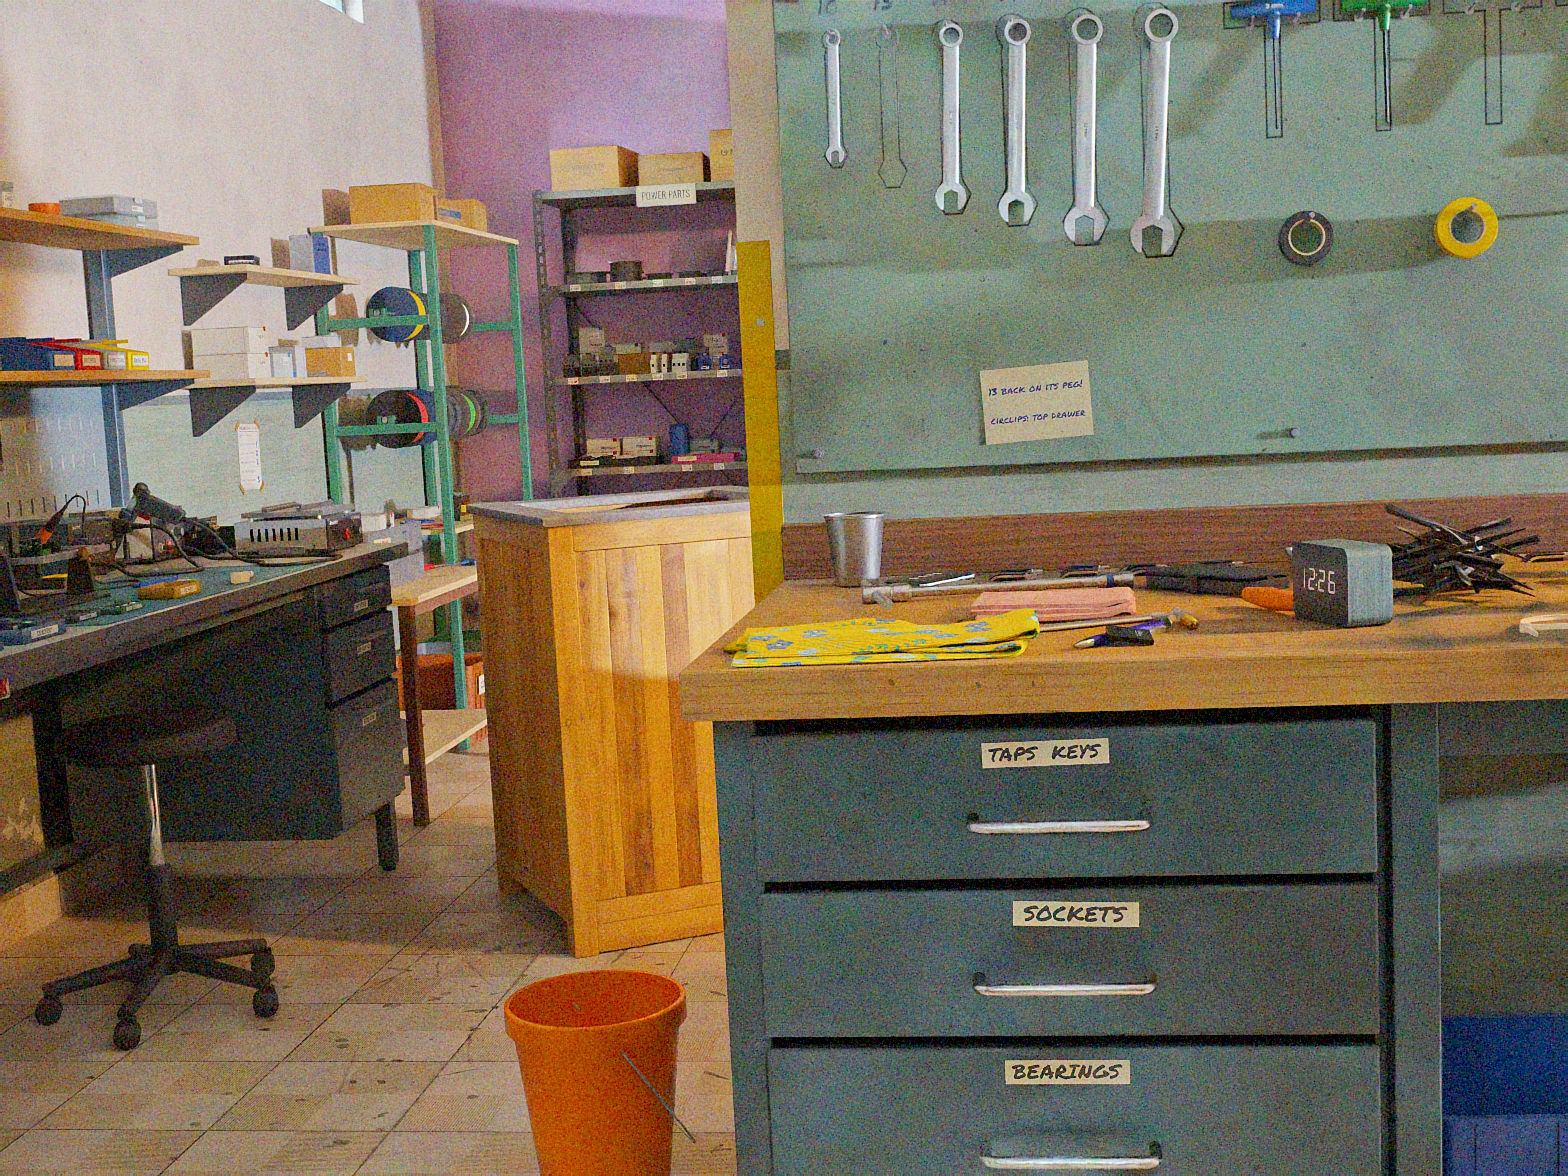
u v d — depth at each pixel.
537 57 7.309
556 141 7.338
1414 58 2.186
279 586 3.785
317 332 6.032
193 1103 3.125
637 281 6.901
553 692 3.786
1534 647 1.550
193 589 3.526
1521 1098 2.122
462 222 6.603
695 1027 3.377
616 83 7.282
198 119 5.210
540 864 4.025
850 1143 1.711
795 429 2.328
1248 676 1.581
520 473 7.511
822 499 2.354
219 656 4.142
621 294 7.323
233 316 5.397
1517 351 2.210
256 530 4.320
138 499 4.200
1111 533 2.284
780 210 2.319
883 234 2.287
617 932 3.849
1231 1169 1.669
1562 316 2.199
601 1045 2.586
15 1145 2.979
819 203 2.292
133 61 4.837
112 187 4.703
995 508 2.328
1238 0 2.203
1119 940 1.658
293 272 5.280
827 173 2.287
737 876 1.699
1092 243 2.257
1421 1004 1.635
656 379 6.934
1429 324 2.219
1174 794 1.636
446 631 7.039
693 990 3.583
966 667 1.610
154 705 4.175
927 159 2.270
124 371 4.141
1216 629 1.736
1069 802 1.649
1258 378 2.251
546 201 6.974
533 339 7.441
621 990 2.831
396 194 6.025
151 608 3.310
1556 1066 2.112
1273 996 1.646
